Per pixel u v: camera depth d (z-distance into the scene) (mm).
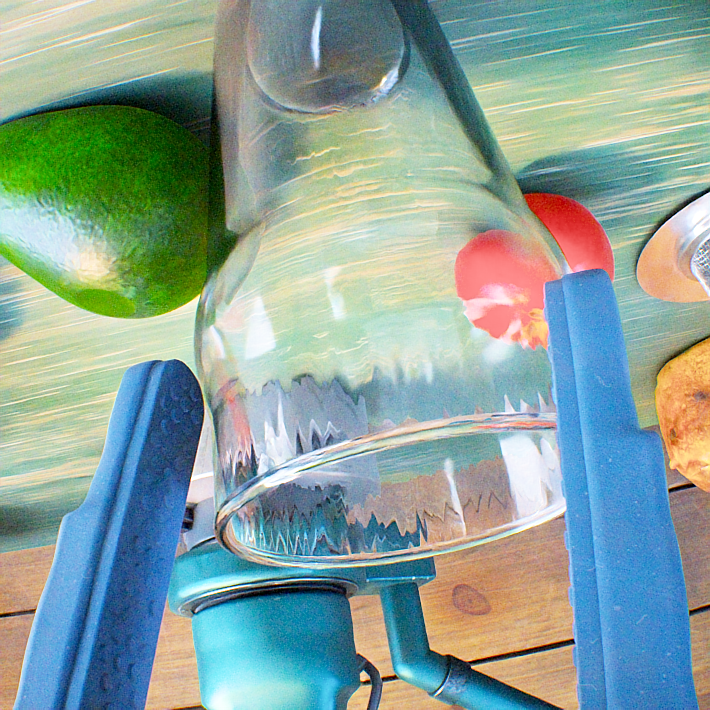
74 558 136
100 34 229
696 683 762
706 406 468
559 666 794
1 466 492
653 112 296
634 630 94
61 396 423
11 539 620
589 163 319
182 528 455
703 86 285
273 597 421
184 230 247
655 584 97
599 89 281
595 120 296
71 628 126
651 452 109
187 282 258
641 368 510
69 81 242
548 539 854
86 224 235
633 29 257
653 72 276
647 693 89
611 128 301
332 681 410
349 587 457
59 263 243
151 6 223
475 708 513
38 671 123
